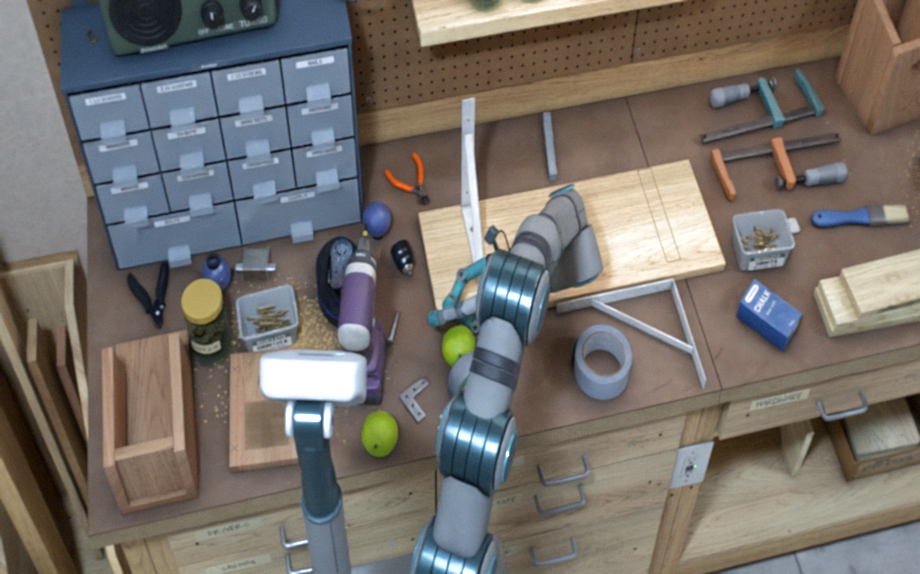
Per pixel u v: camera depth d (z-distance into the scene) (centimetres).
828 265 232.5
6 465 225.4
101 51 200.4
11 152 228.9
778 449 291.6
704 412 230.6
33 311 251.1
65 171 235.4
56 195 239.1
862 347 222.5
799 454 280.6
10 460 228.7
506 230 233.1
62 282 247.3
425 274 229.5
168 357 216.1
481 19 215.3
